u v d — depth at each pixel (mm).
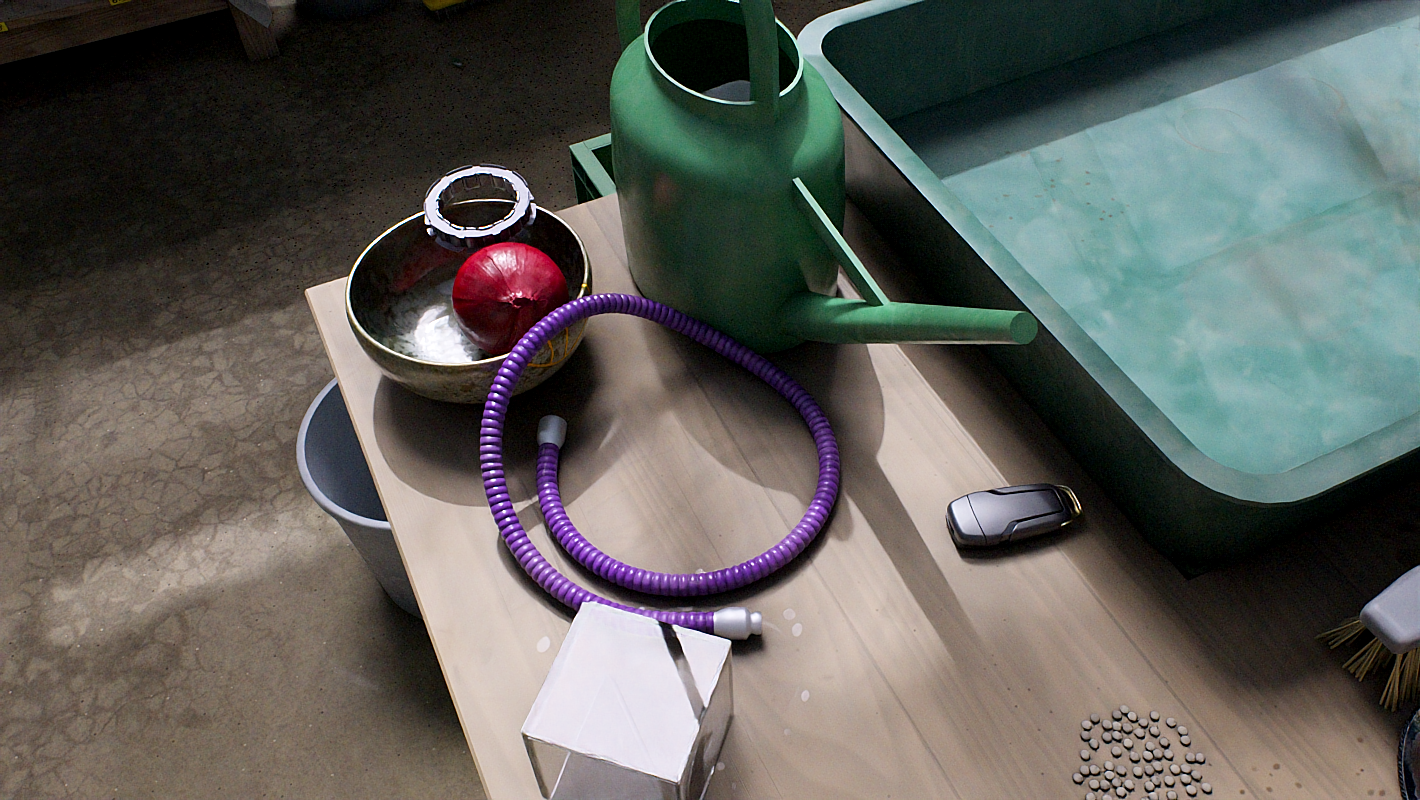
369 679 1510
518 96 2310
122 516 1684
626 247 862
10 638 1561
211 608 1583
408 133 2241
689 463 767
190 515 1682
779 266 757
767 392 805
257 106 2305
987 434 777
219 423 1791
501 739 648
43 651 1548
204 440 1770
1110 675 665
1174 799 617
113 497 1706
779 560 703
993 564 713
